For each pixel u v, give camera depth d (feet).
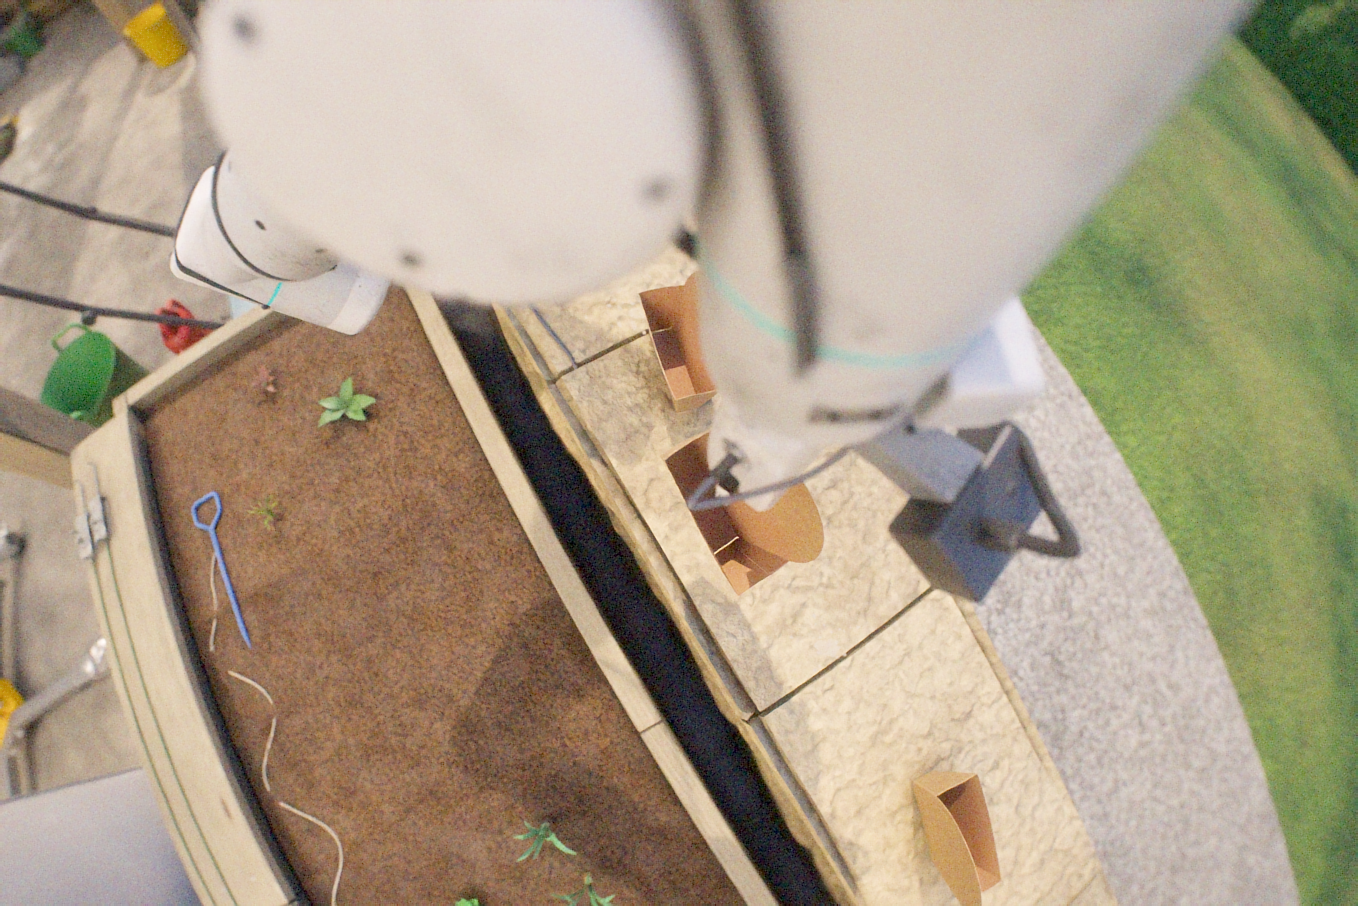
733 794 3.329
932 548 0.619
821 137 0.223
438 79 0.205
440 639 2.484
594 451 1.988
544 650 2.479
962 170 0.201
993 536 0.593
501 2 0.170
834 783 1.640
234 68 0.192
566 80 0.207
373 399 2.741
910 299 0.308
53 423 2.412
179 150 5.010
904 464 0.657
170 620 2.218
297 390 2.820
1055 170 0.188
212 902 1.792
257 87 0.203
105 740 3.124
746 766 3.261
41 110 5.583
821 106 0.207
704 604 1.813
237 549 2.540
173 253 0.985
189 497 2.608
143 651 2.147
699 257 0.471
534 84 0.208
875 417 0.511
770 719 1.706
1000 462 0.620
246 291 1.146
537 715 2.390
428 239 0.330
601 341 2.084
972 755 1.662
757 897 2.044
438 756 2.298
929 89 0.170
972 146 0.187
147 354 4.151
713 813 2.165
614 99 0.218
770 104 0.204
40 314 4.292
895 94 0.180
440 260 0.355
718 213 0.355
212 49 0.184
